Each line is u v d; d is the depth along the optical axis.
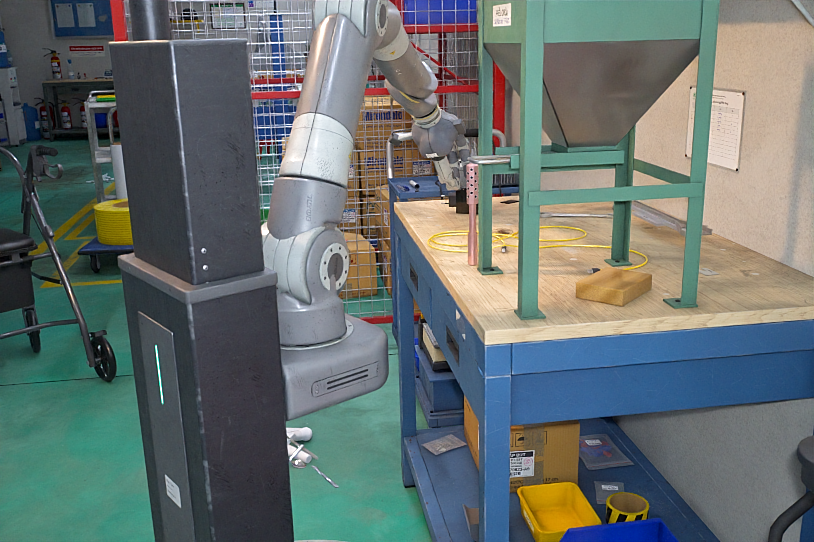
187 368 0.985
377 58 1.400
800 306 1.210
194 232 0.950
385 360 1.171
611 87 1.151
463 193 1.881
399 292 2.080
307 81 1.170
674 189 1.160
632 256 1.502
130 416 2.713
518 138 3.064
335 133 1.144
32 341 3.282
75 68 10.911
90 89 10.549
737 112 1.569
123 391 2.911
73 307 2.939
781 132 1.436
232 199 0.972
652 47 1.111
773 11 1.437
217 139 0.945
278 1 11.072
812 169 1.358
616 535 1.575
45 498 2.233
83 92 10.546
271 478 1.073
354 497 2.200
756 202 1.527
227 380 1.000
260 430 1.046
